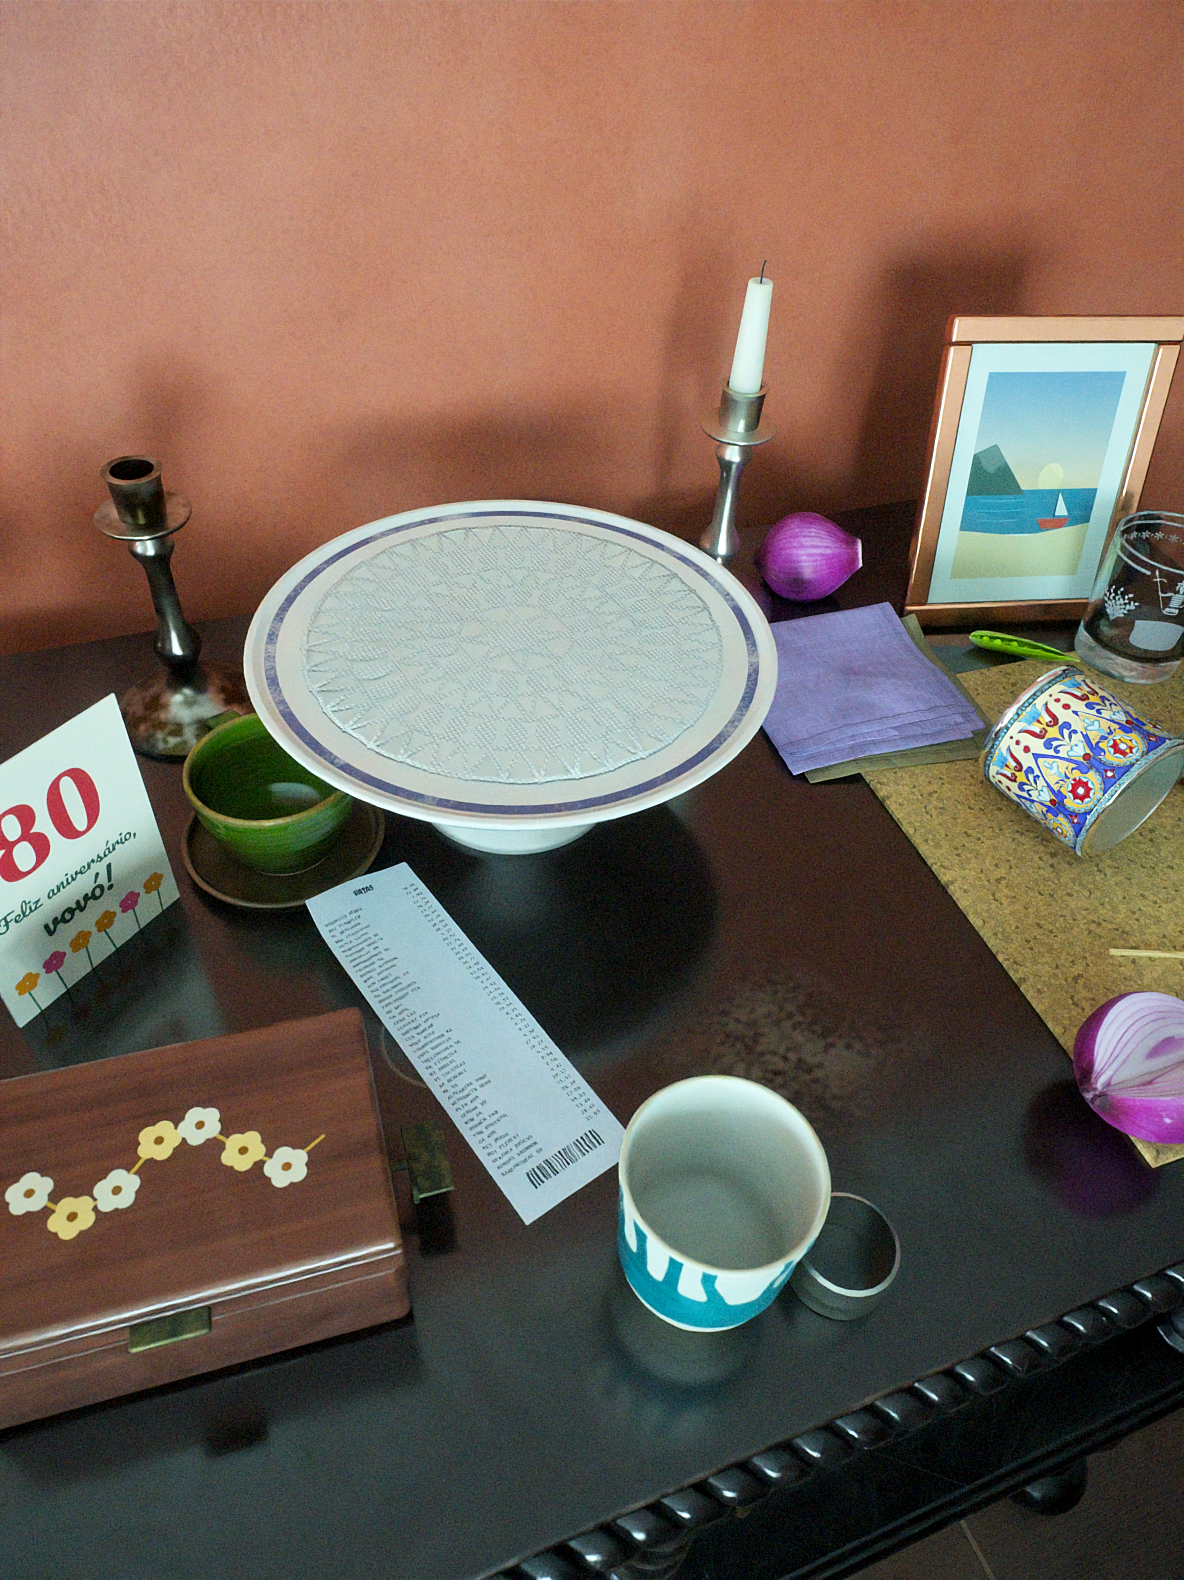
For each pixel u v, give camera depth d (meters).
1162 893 0.654
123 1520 0.409
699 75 0.745
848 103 0.796
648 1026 0.574
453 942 0.606
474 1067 0.550
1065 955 0.617
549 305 0.815
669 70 0.736
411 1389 0.446
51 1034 0.553
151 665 0.762
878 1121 0.542
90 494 0.784
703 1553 0.911
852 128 0.810
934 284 0.928
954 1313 0.478
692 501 0.988
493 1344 0.459
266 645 0.605
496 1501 0.420
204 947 0.595
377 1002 0.575
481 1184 0.509
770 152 0.799
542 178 0.753
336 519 0.869
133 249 0.691
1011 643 0.813
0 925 0.515
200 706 0.704
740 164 0.797
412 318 0.784
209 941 0.598
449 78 0.691
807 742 0.726
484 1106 0.535
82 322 0.708
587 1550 0.413
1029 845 0.677
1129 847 0.680
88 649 0.771
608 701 0.586
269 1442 0.430
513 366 0.837
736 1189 0.488
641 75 0.732
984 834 0.681
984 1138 0.539
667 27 0.718
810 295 0.891
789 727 0.737
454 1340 0.460
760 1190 0.473
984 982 0.606
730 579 0.670
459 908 0.624
